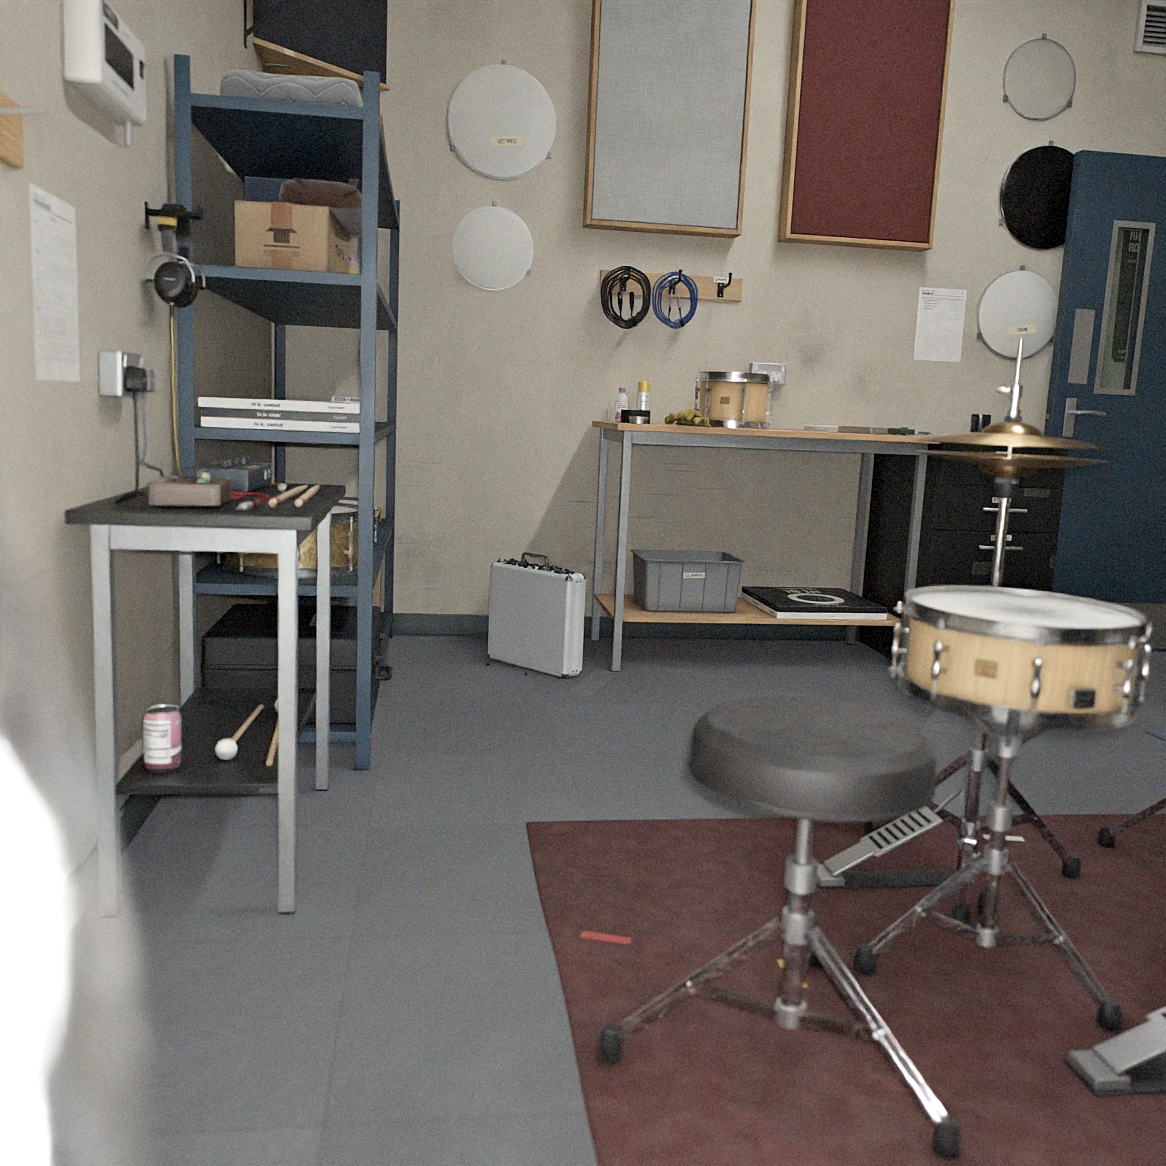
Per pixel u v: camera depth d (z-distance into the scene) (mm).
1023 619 1671
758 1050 1581
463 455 4242
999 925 2013
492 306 4167
